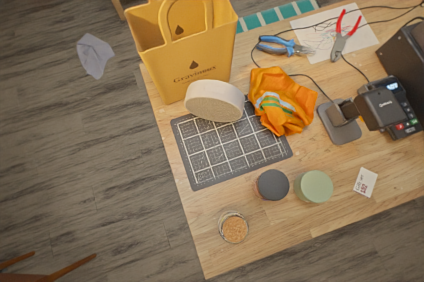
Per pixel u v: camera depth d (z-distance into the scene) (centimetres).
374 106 46.4
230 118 57.8
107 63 173.5
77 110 164.3
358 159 60.4
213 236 56.1
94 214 146.2
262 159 60.5
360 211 57.2
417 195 58.0
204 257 55.0
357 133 61.0
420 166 59.8
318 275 136.0
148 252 140.2
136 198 148.5
